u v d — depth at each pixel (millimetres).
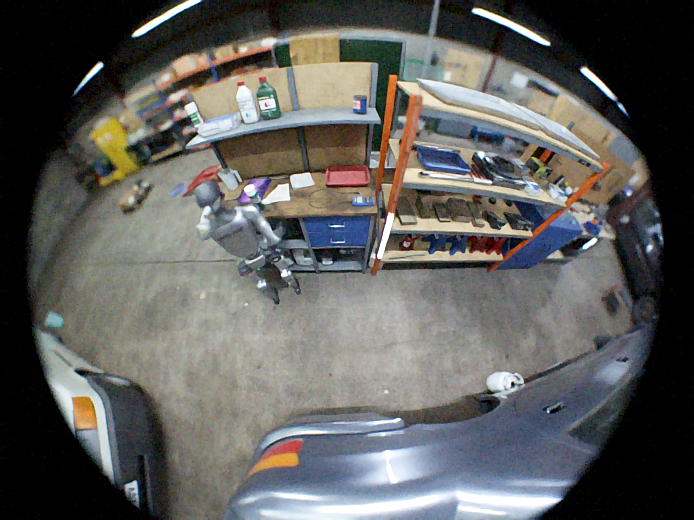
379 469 405
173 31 1472
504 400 673
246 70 2337
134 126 2792
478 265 1891
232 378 1377
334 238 1334
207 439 1076
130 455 537
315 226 1211
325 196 1145
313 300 1746
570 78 1739
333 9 1802
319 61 1367
